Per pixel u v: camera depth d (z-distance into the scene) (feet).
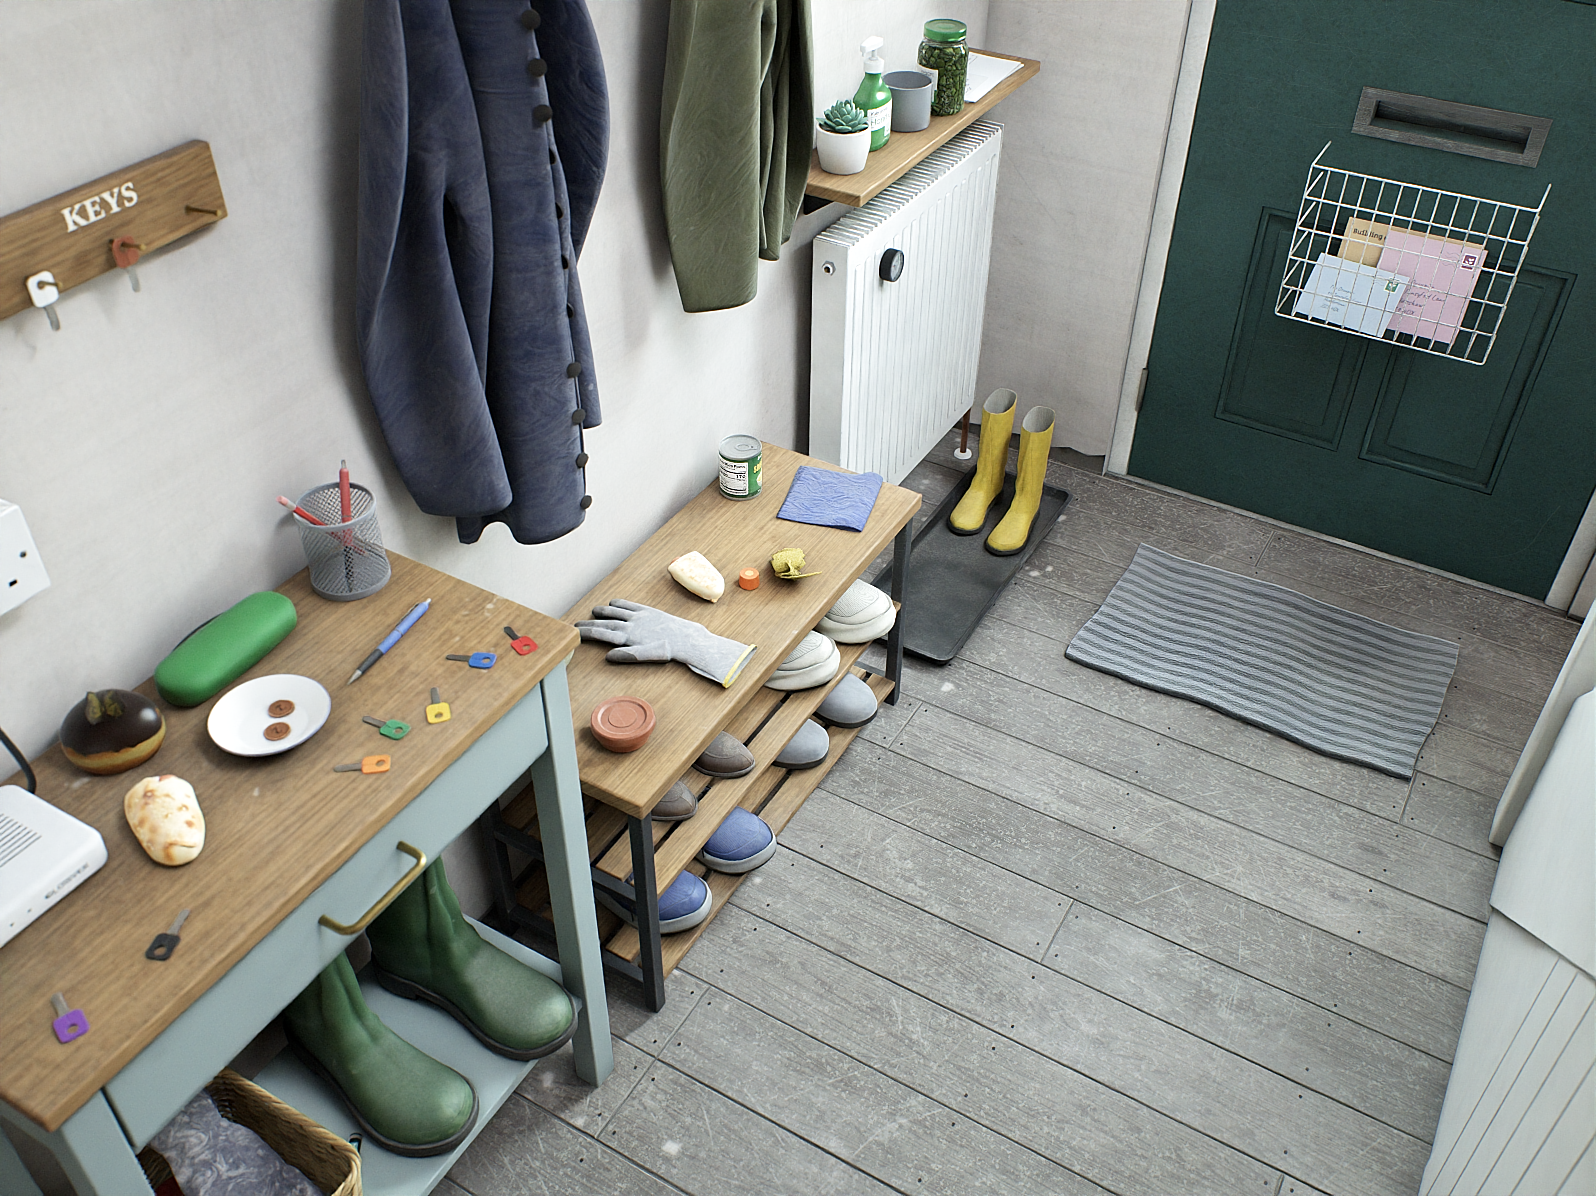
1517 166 7.861
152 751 4.302
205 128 4.165
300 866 4.019
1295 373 9.182
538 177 4.808
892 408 8.638
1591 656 6.723
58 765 4.311
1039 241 9.460
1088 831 7.621
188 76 4.062
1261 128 8.437
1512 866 6.885
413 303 4.919
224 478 4.658
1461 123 8.028
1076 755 8.058
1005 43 8.843
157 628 4.620
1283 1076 6.506
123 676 4.563
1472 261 8.193
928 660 8.627
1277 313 8.571
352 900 4.303
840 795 7.794
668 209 6.161
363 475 5.230
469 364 4.976
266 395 4.698
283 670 4.650
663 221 6.409
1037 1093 6.410
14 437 3.956
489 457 5.191
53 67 3.711
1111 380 9.757
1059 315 9.687
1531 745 7.204
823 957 6.963
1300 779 7.934
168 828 3.992
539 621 4.858
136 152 3.996
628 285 6.331
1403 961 6.999
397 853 4.428
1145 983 6.874
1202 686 8.476
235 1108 5.393
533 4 4.845
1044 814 7.717
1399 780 7.940
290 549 5.027
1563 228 7.914
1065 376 9.925
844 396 7.966
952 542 9.574
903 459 9.098
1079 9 8.499
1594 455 8.498
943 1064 6.517
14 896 3.785
